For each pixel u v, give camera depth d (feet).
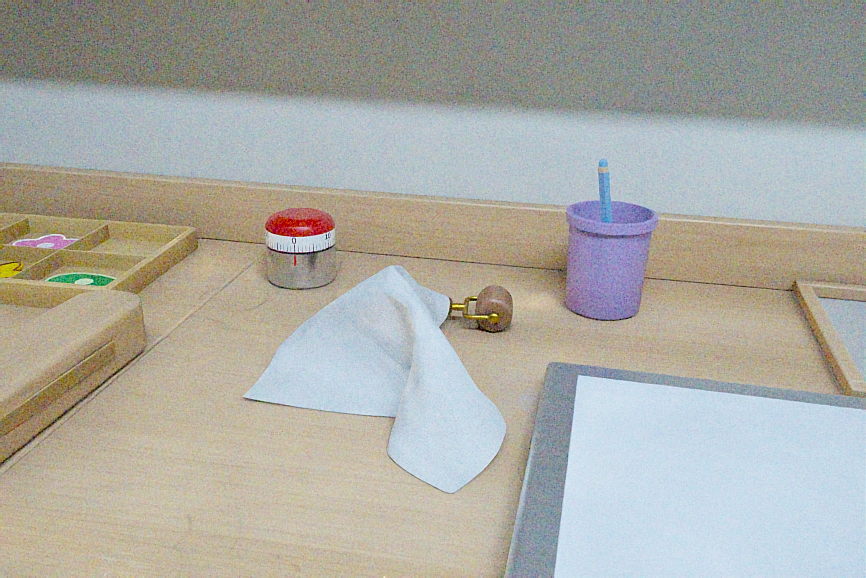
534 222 2.559
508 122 2.533
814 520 1.352
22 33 2.747
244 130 2.714
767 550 1.280
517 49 2.450
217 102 2.698
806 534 1.318
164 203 2.793
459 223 2.609
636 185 2.525
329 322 1.906
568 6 2.379
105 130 2.815
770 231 2.427
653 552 1.268
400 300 1.752
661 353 2.071
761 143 2.410
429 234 2.643
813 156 2.395
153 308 2.263
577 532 1.307
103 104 2.781
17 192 2.891
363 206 2.653
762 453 1.530
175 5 2.609
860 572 1.241
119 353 1.905
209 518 1.434
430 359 1.656
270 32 2.579
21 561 1.329
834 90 2.322
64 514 1.439
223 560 1.337
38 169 2.846
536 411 1.793
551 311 2.302
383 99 2.584
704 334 2.182
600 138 2.495
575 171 2.546
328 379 1.886
